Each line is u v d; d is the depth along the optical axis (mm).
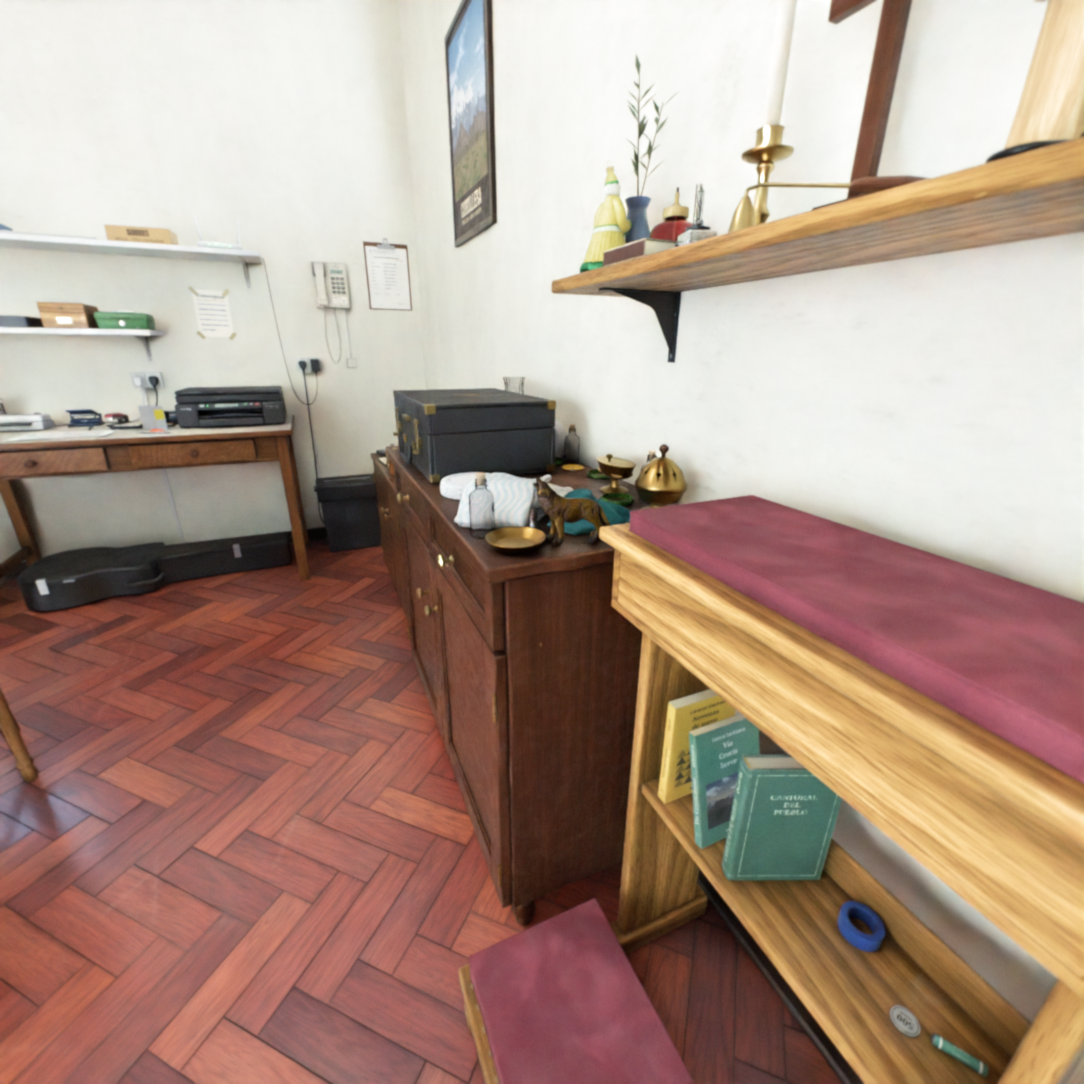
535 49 1278
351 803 1286
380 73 2462
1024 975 565
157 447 2088
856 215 424
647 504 983
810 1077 806
